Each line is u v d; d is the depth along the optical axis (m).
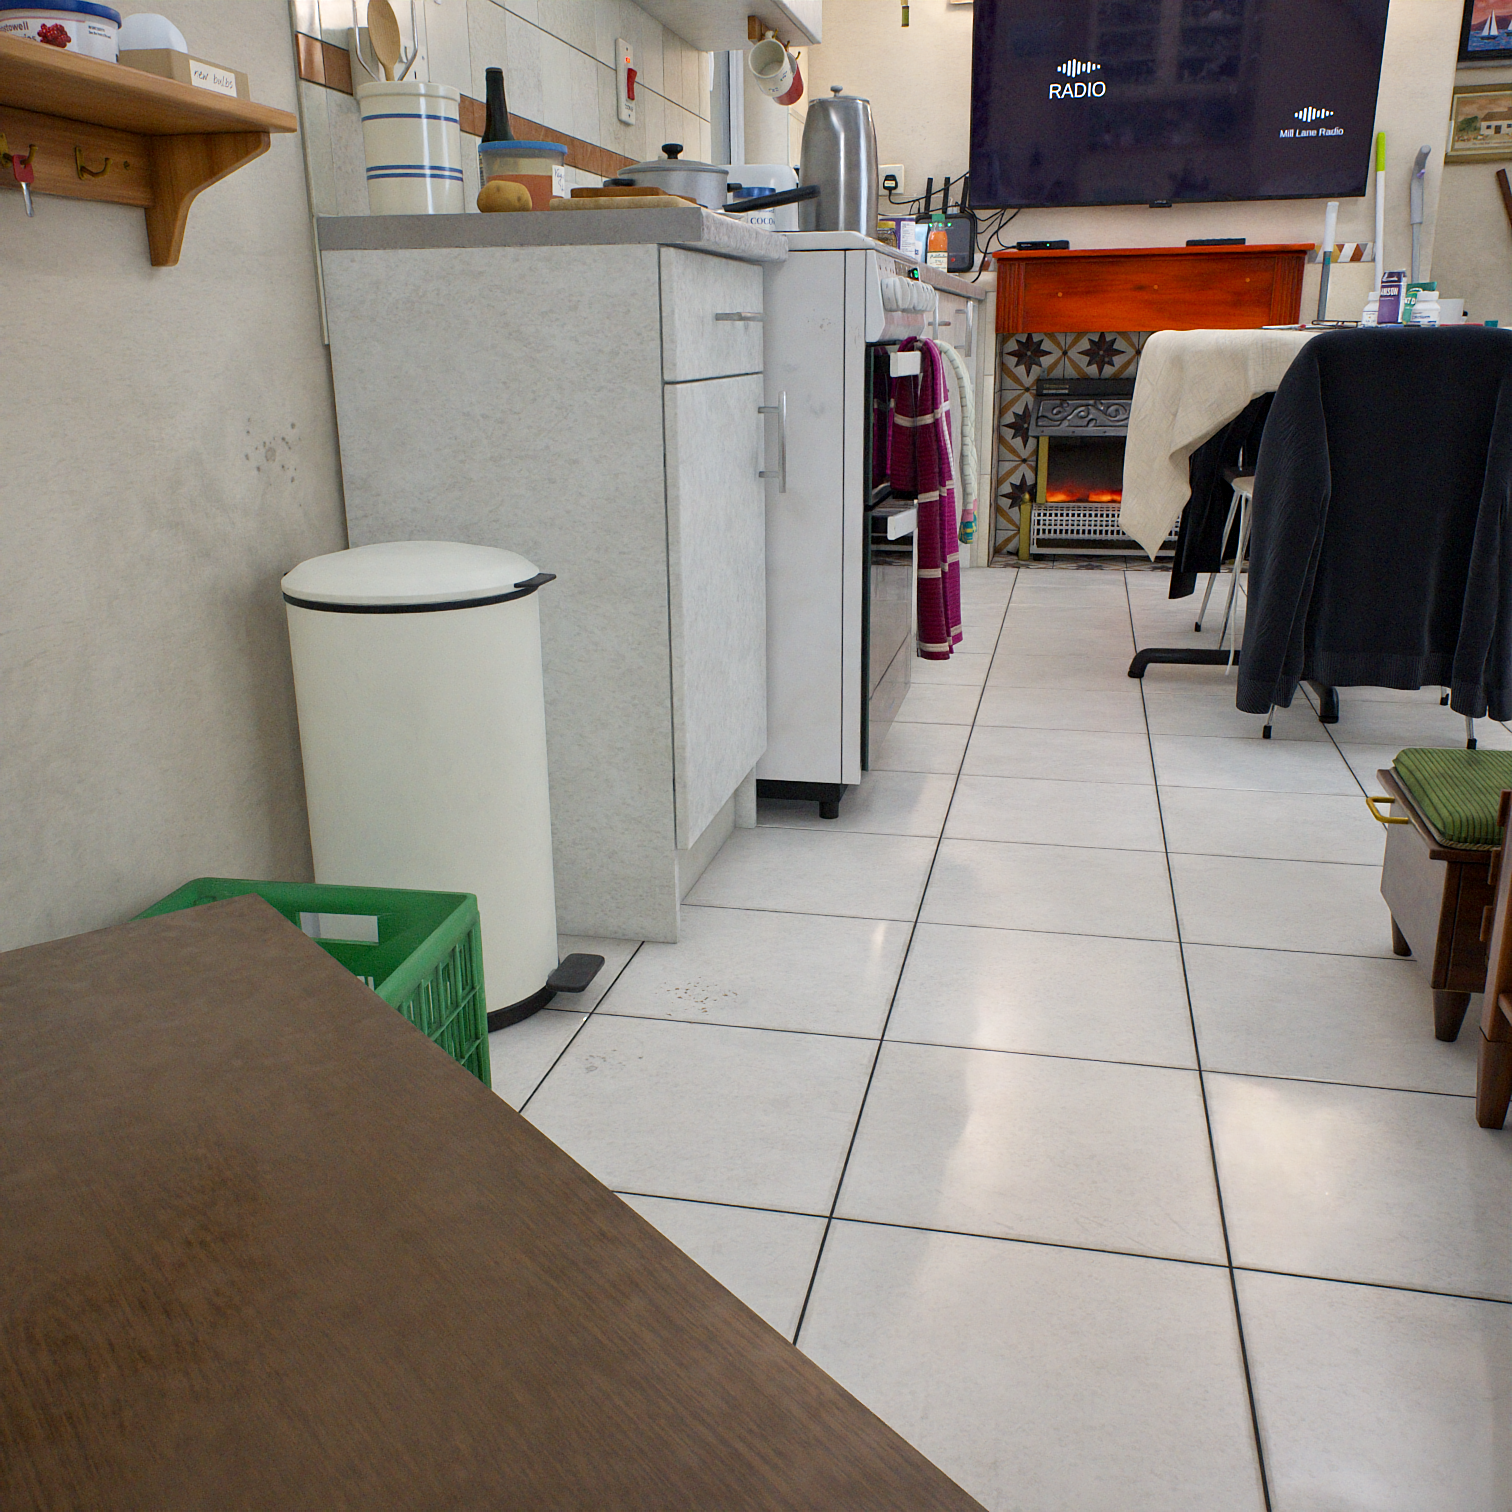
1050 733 2.928
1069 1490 1.018
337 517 1.862
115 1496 0.447
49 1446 0.468
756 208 2.351
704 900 2.080
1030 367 5.097
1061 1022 1.702
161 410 1.499
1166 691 3.257
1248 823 2.381
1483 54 4.653
